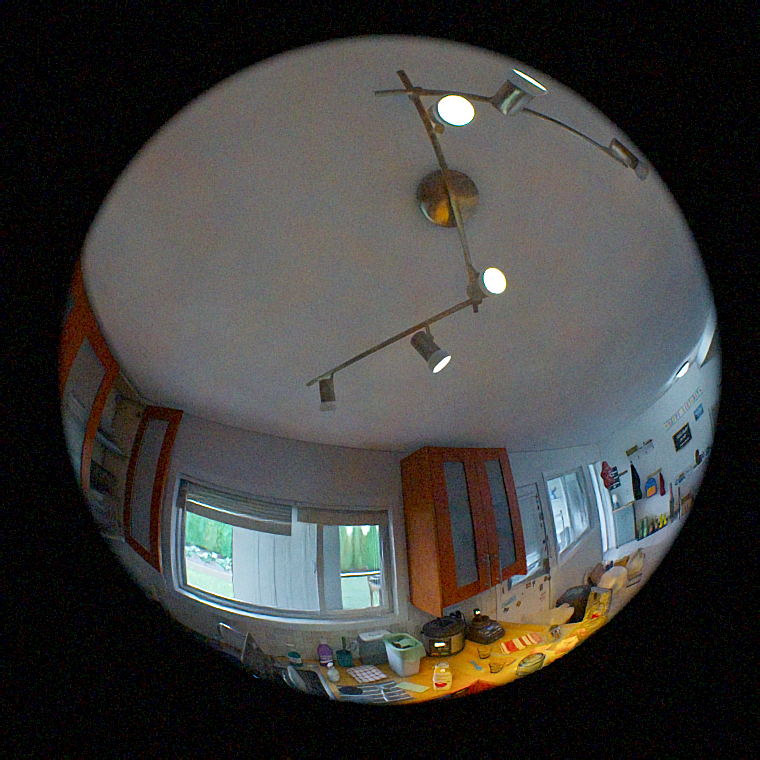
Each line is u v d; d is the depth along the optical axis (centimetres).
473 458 134.3
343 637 55.7
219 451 101.8
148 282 35.7
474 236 40.6
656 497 133.2
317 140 23.5
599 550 153.0
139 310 41.3
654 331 61.5
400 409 99.8
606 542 187.4
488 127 20.9
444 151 26.4
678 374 118.1
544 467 207.6
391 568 103.7
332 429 114.9
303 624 58.1
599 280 45.6
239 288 46.0
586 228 33.9
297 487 112.2
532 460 206.0
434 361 41.6
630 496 196.5
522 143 22.0
